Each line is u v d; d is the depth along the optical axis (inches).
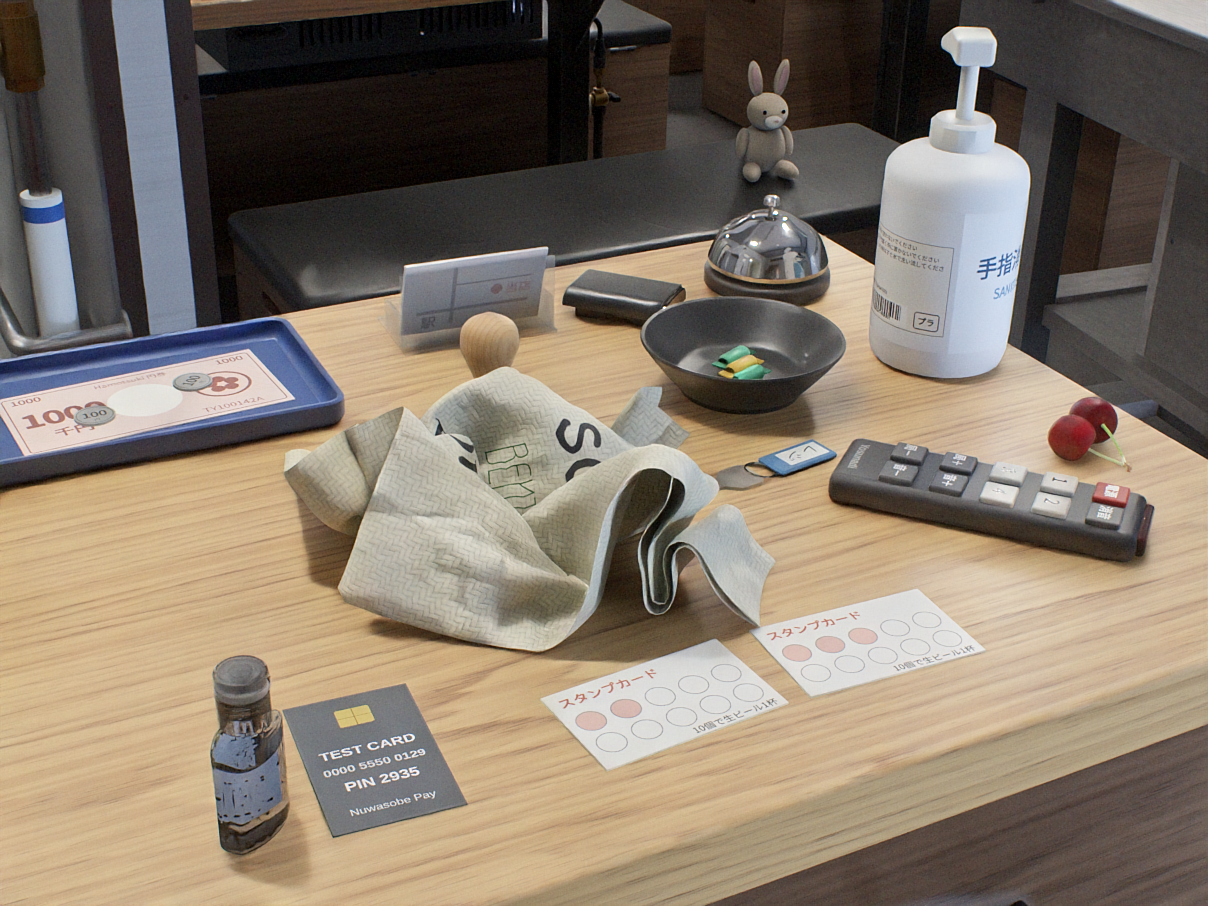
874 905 29.01
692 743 27.48
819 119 171.25
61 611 30.49
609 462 30.45
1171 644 30.28
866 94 172.64
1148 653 30.01
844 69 170.02
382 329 41.75
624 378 39.55
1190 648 30.18
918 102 162.41
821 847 27.02
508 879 24.58
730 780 26.67
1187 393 91.22
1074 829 30.85
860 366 40.41
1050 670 29.49
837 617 30.76
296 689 28.55
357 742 27.27
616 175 109.42
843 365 40.44
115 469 35.18
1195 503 34.84
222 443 36.02
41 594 30.96
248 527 33.22
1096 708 28.86
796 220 43.84
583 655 29.60
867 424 37.71
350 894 24.24
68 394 37.72
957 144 37.89
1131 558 32.58
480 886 24.44
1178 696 29.85
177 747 27.12
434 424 32.52
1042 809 30.10
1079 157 131.60
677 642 30.02
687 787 26.50
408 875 24.61
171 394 37.83
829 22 166.73
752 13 169.07
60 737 27.28
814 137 117.55
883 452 35.11
